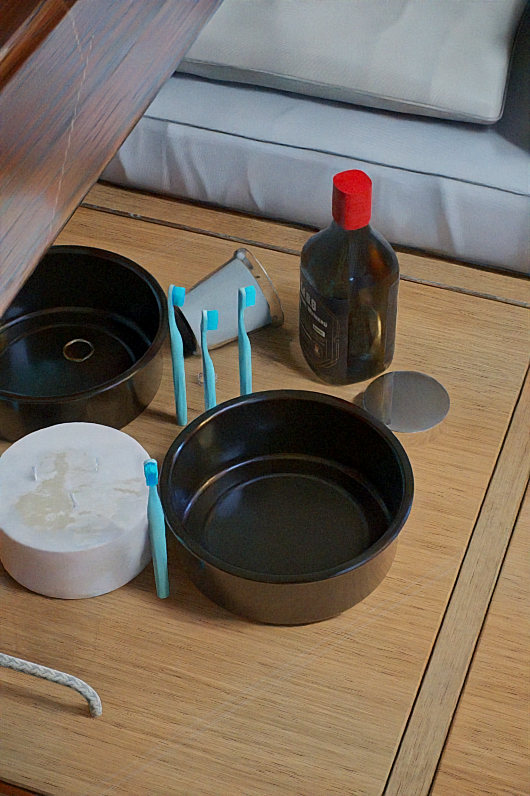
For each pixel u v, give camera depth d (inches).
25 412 55.90
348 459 56.10
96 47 8.26
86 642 51.25
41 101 7.77
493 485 55.89
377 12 63.00
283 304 62.82
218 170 65.11
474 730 48.75
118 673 50.38
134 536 51.59
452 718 49.61
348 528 54.45
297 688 49.90
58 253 60.63
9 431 57.03
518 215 61.26
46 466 53.16
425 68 61.99
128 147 66.00
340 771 47.75
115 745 48.48
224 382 59.72
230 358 60.65
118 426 57.55
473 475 56.24
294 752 48.24
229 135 63.99
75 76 8.09
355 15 62.93
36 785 47.51
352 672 50.31
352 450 55.60
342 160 62.71
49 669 48.65
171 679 50.20
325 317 56.79
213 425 54.44
